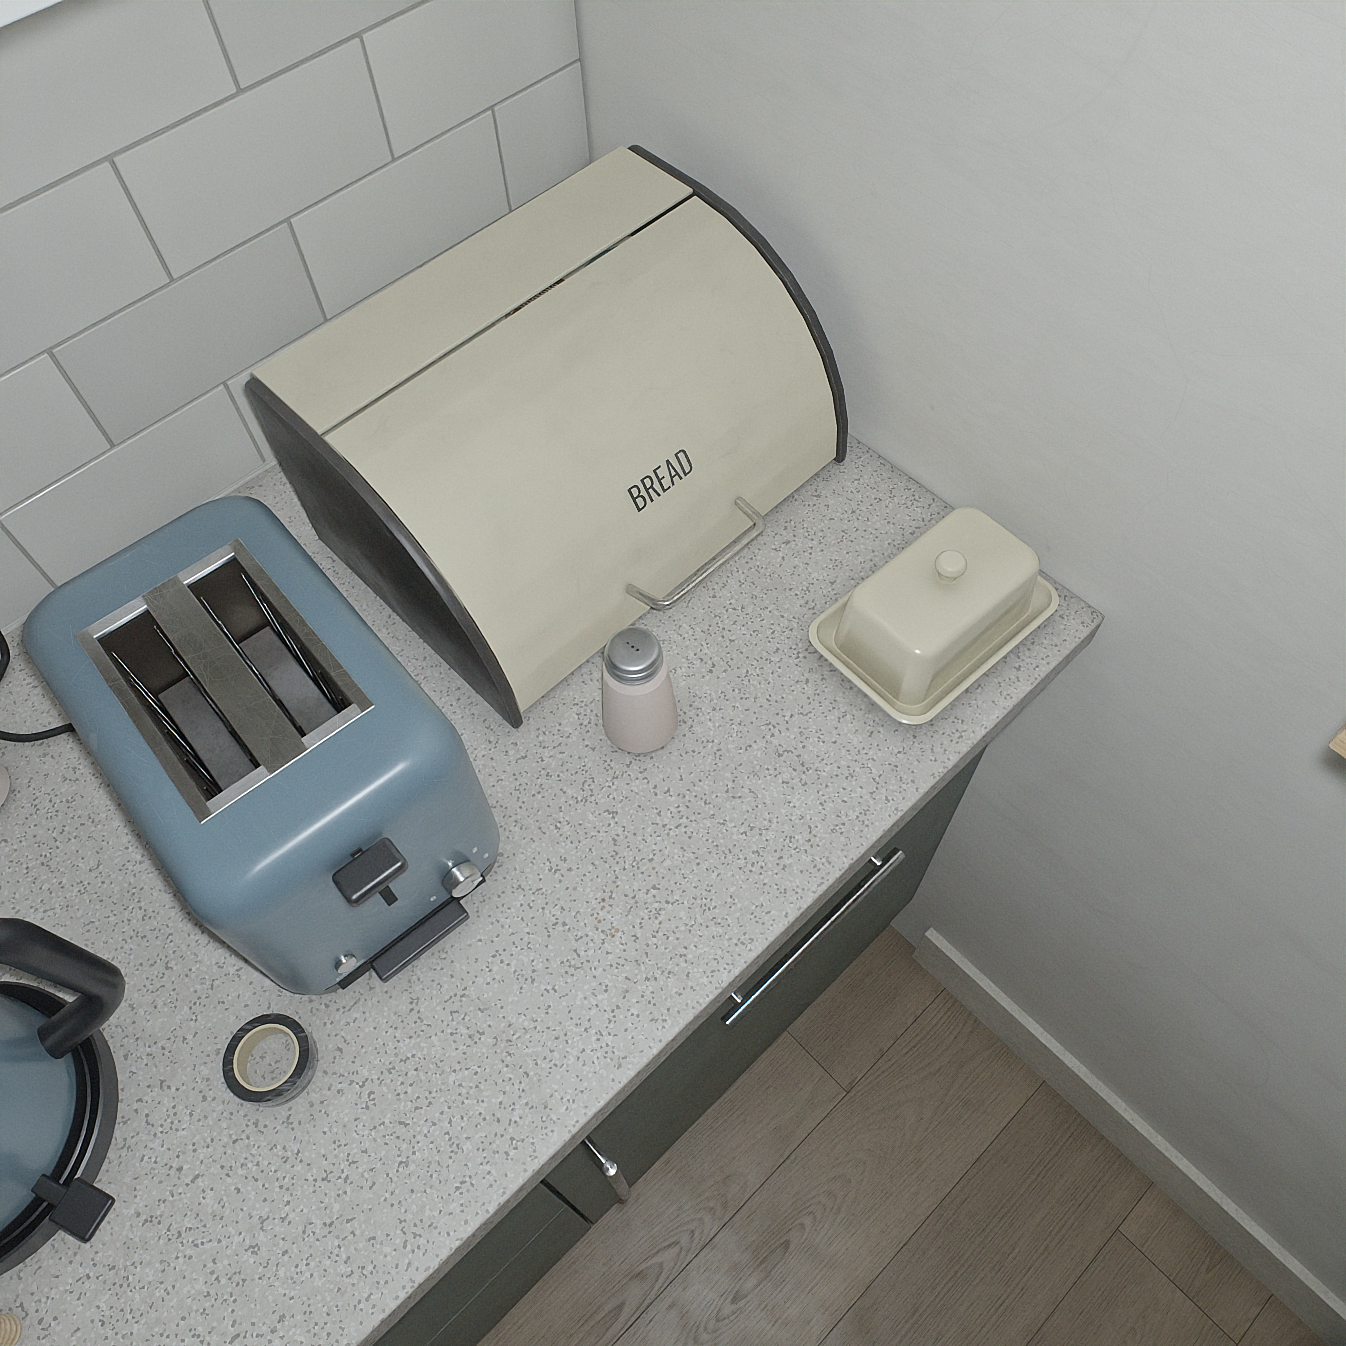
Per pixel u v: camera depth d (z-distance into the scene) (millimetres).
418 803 626
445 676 860
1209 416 689
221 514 705
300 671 727
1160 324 674
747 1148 1520
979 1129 1524
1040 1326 1403
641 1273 1446
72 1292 650
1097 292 694
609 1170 877
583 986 733
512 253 835
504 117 919
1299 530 691
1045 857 1189
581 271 828
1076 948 1266
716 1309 1423
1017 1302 1417
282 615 664
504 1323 1422
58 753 835
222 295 840
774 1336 1406
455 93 871
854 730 825
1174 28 561
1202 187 601
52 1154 652
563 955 745
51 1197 640
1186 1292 1417
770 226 890
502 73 890
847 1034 1594
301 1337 635
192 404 883
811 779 806
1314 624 727
